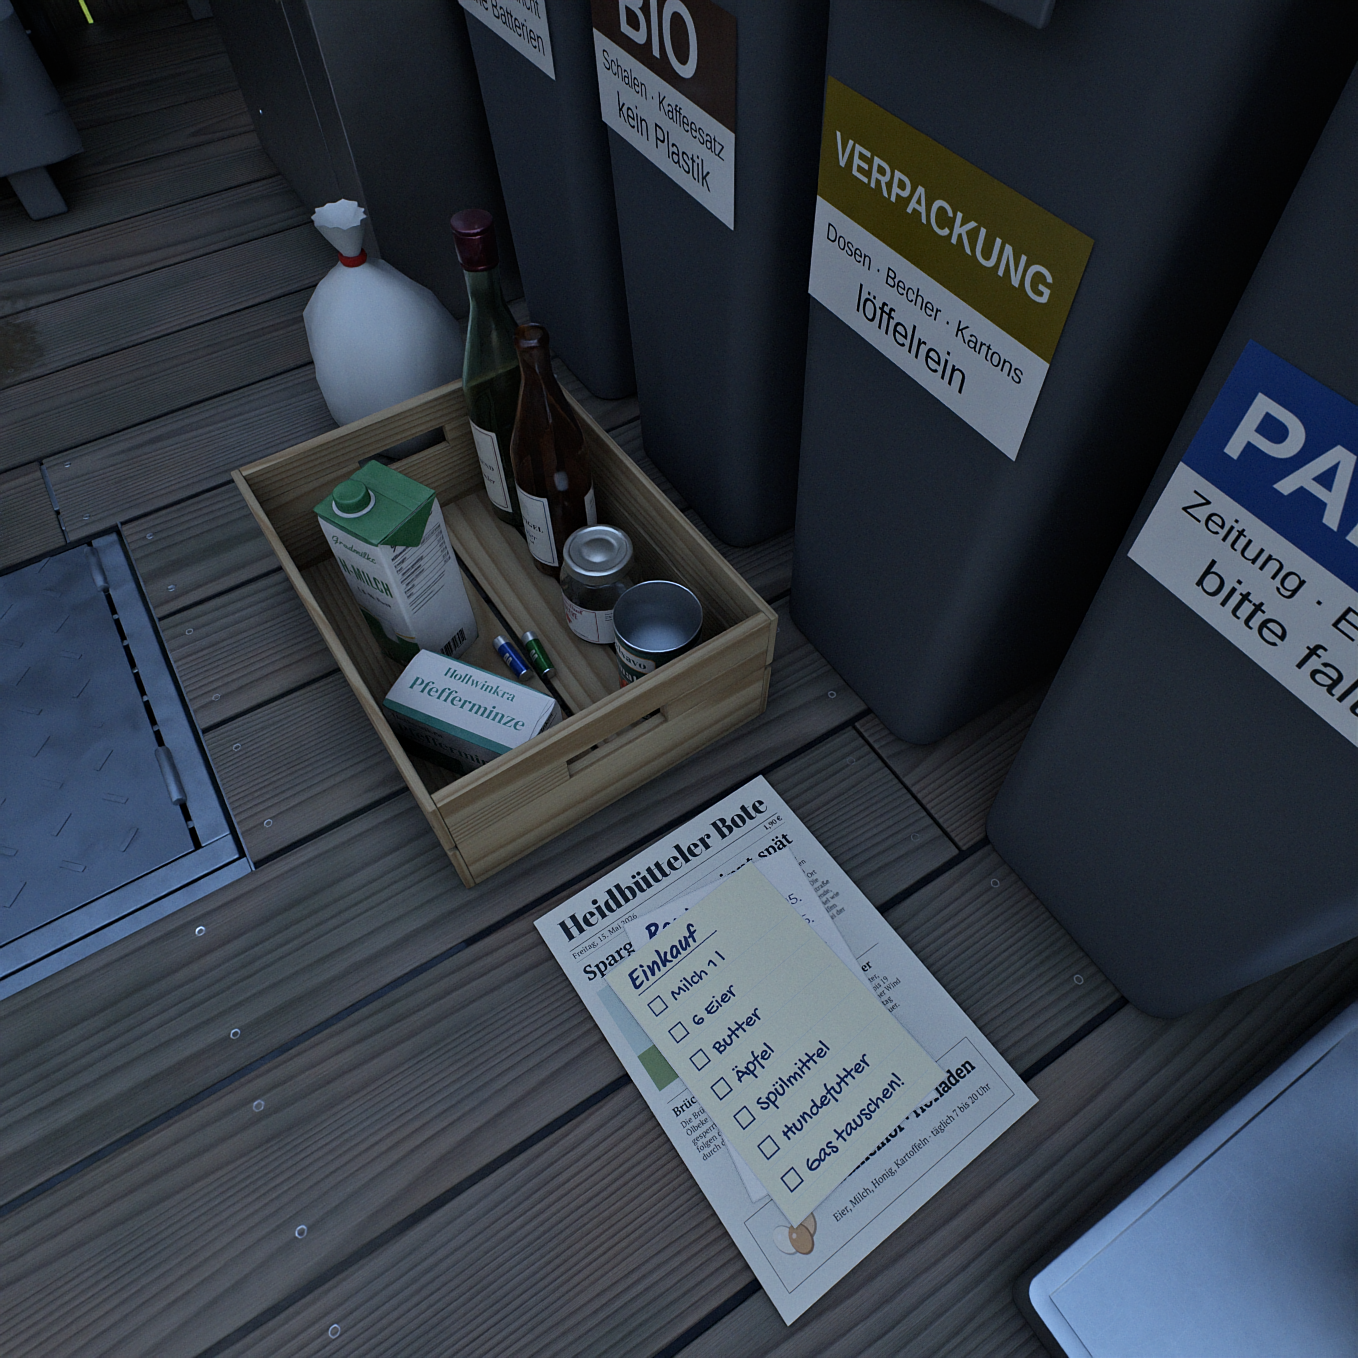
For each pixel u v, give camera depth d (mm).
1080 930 688
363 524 690
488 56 863
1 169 1204
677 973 690
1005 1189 614
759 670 759
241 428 1046
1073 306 429
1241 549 410
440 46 925
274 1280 589
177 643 875
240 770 798
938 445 561
